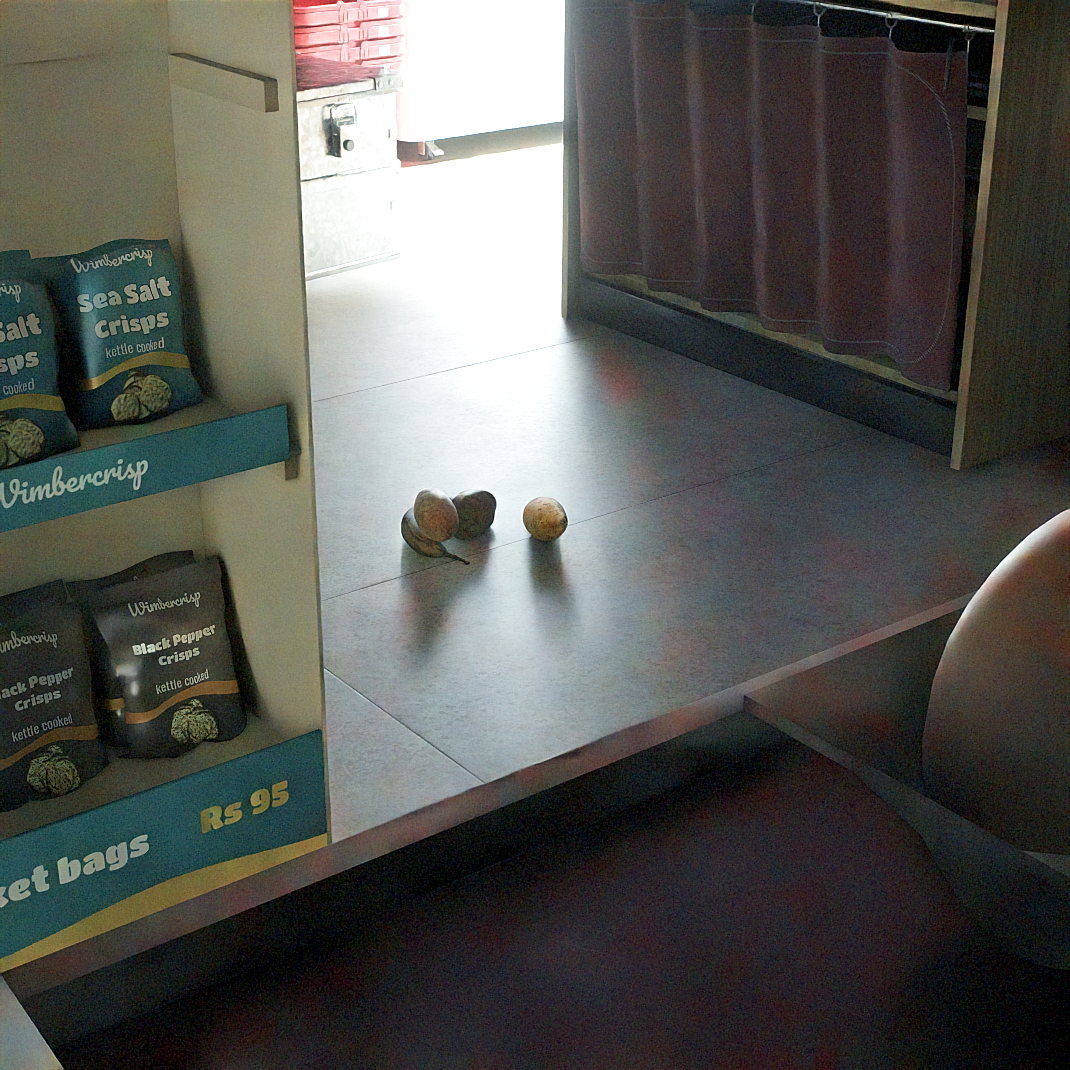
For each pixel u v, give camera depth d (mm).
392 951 223
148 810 1499
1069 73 2386
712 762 263
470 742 1843
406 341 3043
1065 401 2624
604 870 239
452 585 2180
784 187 2653
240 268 1497
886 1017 212
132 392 1517
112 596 1592
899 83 2392
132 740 1606
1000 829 205
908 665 235
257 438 1449
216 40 1435
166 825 1515
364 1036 208
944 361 2512
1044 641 200
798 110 2598
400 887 232
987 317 2448
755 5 2878
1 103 1434
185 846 1535
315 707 1585
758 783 259
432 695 1932
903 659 235
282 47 1357
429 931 227
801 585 2185
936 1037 209
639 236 3010
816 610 2123
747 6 2874
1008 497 2438
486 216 3822
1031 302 2497
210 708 1630
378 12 3934
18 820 1525
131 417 1524
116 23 1461
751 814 251
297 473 1504
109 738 1632
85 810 1540
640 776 254
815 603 2140
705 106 2712
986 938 226
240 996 215
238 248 1491
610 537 2311
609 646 2037
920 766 228
